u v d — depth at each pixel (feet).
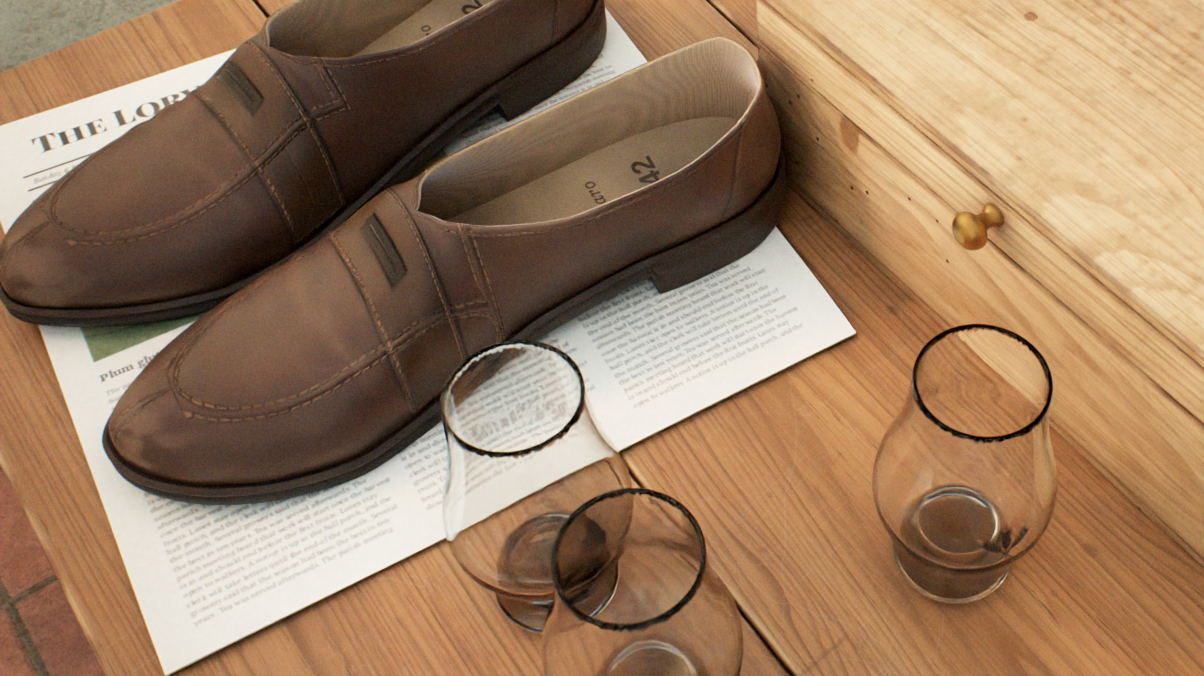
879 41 1.995
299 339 1.908
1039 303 1.894
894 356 2.106
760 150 2.089
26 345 2.082
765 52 2.142
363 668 1.794
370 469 1.945
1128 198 1.826
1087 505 1.961
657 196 2.001
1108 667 1.818
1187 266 1.760
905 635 1.838
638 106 2.172
